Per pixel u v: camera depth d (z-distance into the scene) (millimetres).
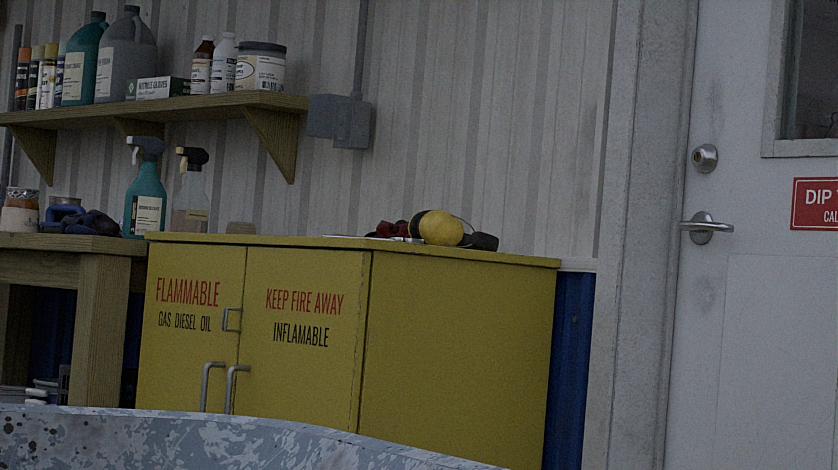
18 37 6165
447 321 3684
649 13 3715
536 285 3815
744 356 3583
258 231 4888
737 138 3656
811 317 3454
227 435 1521
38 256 4684
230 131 5065
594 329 3728
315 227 4665
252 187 4904
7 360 5861
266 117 4669
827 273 3432
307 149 4711
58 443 1475
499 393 3763
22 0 6296
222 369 3970
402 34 4427
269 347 3822
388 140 4440
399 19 4448
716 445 3623
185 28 5290
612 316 3688
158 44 5459
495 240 3900
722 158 3684
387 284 3599
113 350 4335
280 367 3780
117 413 1512
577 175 3857
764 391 3533
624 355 3691
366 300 3576
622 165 3704
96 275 4307
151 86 5071
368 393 3577
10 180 6201
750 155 3623
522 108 4032
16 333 5877
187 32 5283
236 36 5085
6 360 5859
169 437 1516
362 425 3570
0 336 5886
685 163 3763
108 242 4307
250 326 3891
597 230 3773
